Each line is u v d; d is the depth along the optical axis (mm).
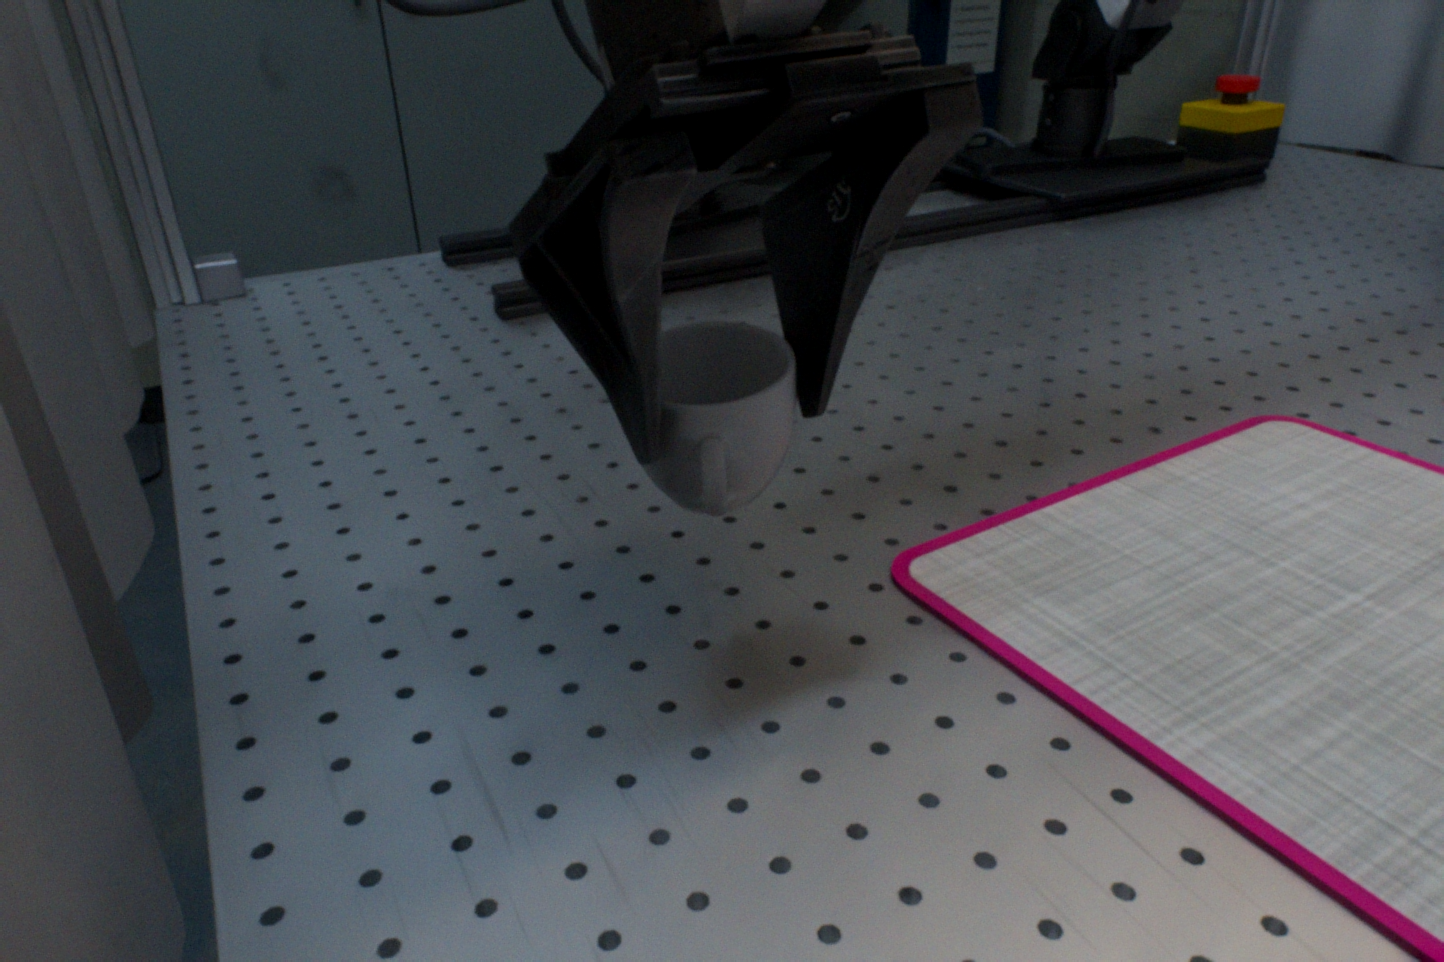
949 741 331
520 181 2261
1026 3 2635
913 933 269
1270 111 1047
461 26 2082
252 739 343
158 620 1917
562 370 621
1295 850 287
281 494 491
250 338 683
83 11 655
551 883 286
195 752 1604
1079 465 496
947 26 2490
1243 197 945
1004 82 2761
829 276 338
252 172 2010
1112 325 663
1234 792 306
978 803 308
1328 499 455
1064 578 406
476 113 2161
